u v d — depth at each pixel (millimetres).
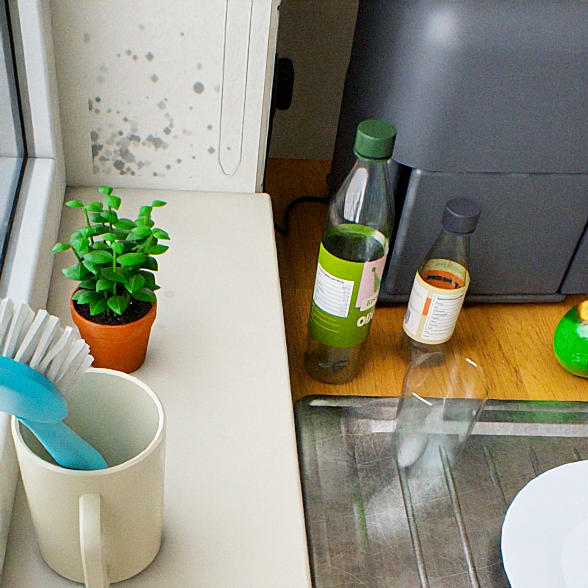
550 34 751
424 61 770
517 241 909
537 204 876
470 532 783
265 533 571
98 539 451
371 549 765
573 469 807
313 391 882
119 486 466
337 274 788
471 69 765
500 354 934
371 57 873
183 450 613
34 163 734
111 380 506
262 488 595
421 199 862
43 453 526
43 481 466
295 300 974
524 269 937
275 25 715
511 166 840
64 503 473
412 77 786
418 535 776
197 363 671
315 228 1065
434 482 819
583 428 868
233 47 727
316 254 1031
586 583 743
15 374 314
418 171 841
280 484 598
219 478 599
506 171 844
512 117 802
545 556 753
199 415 636
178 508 580
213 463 607
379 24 842
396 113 819
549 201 874
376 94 859
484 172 846
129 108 765
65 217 785
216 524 573
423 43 762
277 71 879
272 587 544
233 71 742
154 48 727
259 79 748
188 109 767
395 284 940
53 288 720
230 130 783
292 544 566
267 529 573
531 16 747
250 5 688
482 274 938
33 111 711
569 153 834
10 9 651
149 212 588
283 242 1043
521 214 884
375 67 860
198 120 775
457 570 756
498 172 847
